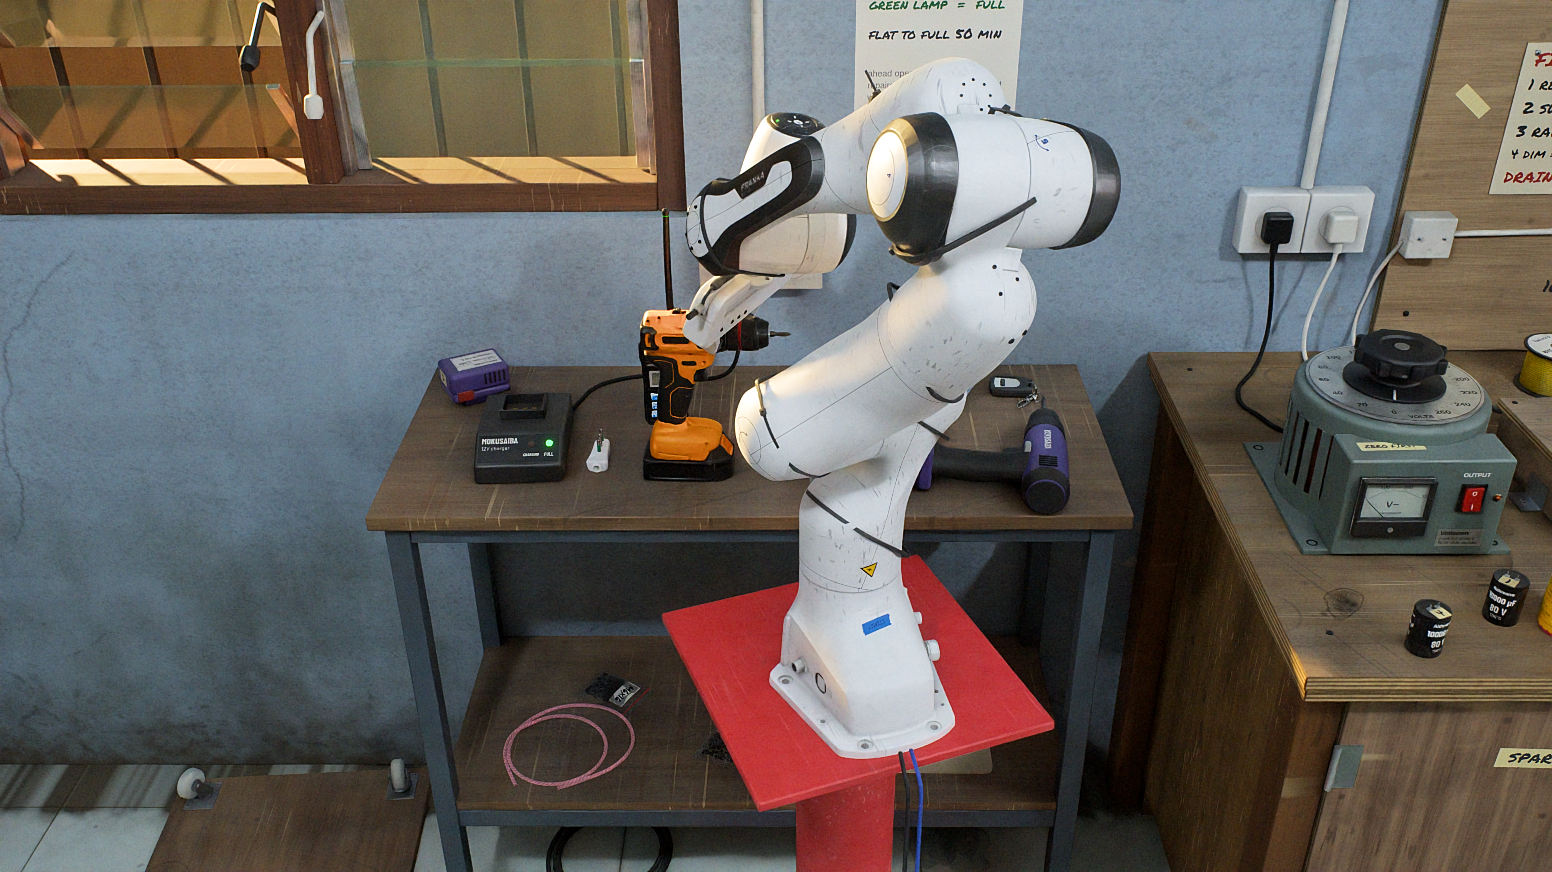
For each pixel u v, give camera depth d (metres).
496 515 1.760
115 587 2.351
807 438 1.330
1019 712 1.516
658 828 2.390
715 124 1.936
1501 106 1.892
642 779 2.072
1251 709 1.831
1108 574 1.810
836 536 1.438
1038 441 1.797
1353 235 1.942
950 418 1.433
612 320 2.090
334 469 2.228
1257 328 2.085
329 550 2.308
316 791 2.463
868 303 2.071
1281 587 1.578
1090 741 2.503
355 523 2.280
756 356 2.118
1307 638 1.499
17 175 2.056
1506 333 2.064
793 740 1.481
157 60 5.217
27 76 5.253
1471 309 2.045
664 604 2.357
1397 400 1.614
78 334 2.111
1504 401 1.785
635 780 2.070
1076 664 1.886
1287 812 1.599
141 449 2.213
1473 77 1.873
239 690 2.463
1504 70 1.868
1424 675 1.445
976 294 1.147
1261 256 2.027
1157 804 2.310
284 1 1.879
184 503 2.264
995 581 2.326
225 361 2.131
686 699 2.225
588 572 2.325
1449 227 1.946
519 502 1.786
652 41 1.901
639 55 1.969
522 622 2.380
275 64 5.220
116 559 2.322
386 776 2.494
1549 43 1.846
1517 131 1.907
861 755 1.455
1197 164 1.958
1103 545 1.787
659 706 2.211
